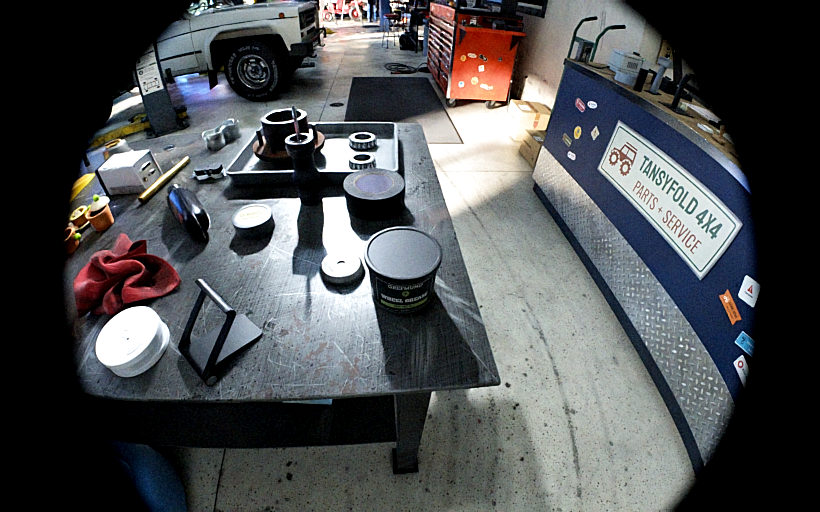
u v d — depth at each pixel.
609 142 1.482
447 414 1.197
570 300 1.629
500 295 1.634
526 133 2.711
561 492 1.005
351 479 1.024
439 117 3.422
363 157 0.779
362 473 1.039
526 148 2.739
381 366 0.404
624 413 1.205
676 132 1.079
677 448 1.089
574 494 0.999
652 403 1.233
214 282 0.491
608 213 1.547
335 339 0.429
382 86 4.250
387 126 0.892
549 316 1.550
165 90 2.819
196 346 0.393
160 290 0.470
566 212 1.930
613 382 1.304
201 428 0.917
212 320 0.440
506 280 1.712
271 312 0.456
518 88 3.830
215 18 2.907
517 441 1.132
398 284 0.411
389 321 0.454
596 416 1.198
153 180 0.700
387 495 0.994
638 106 1.260
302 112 0.730
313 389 0.379
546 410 1.217
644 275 1.326
